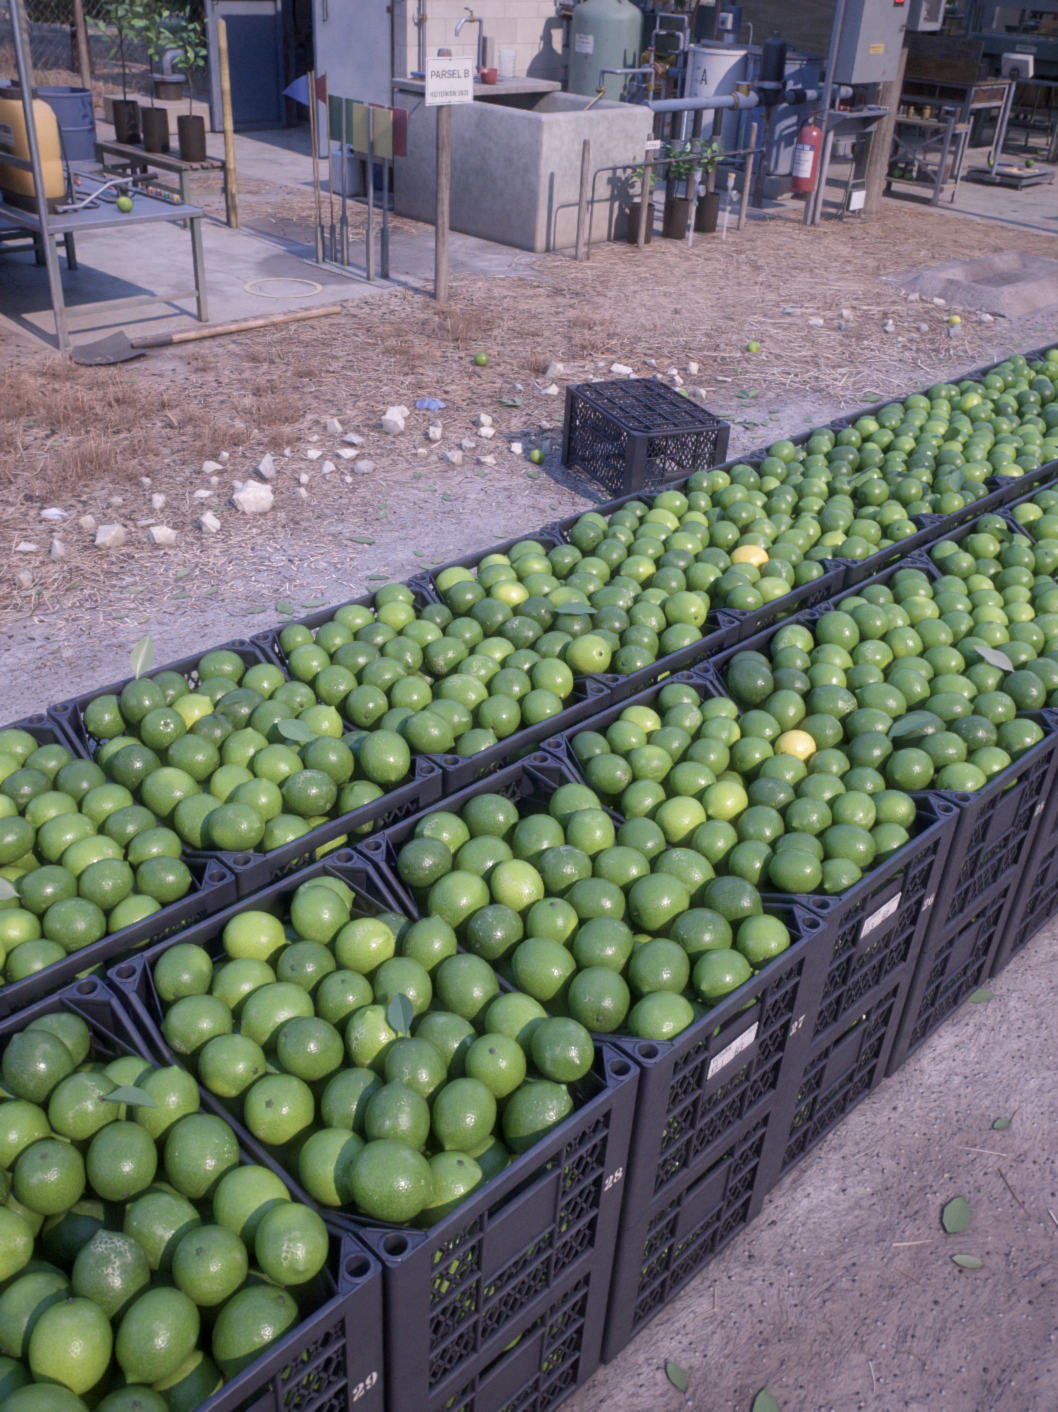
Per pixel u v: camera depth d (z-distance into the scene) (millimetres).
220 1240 1167
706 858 1774
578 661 2161
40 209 5079
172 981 1475
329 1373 1204
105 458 4389
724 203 9221
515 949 1640
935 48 10522
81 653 3253
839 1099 2057
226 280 6549
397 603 2270
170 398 4954
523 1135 1349
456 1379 1388
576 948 1573
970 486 2985
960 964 2230
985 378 3697
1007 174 10474
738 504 2768
